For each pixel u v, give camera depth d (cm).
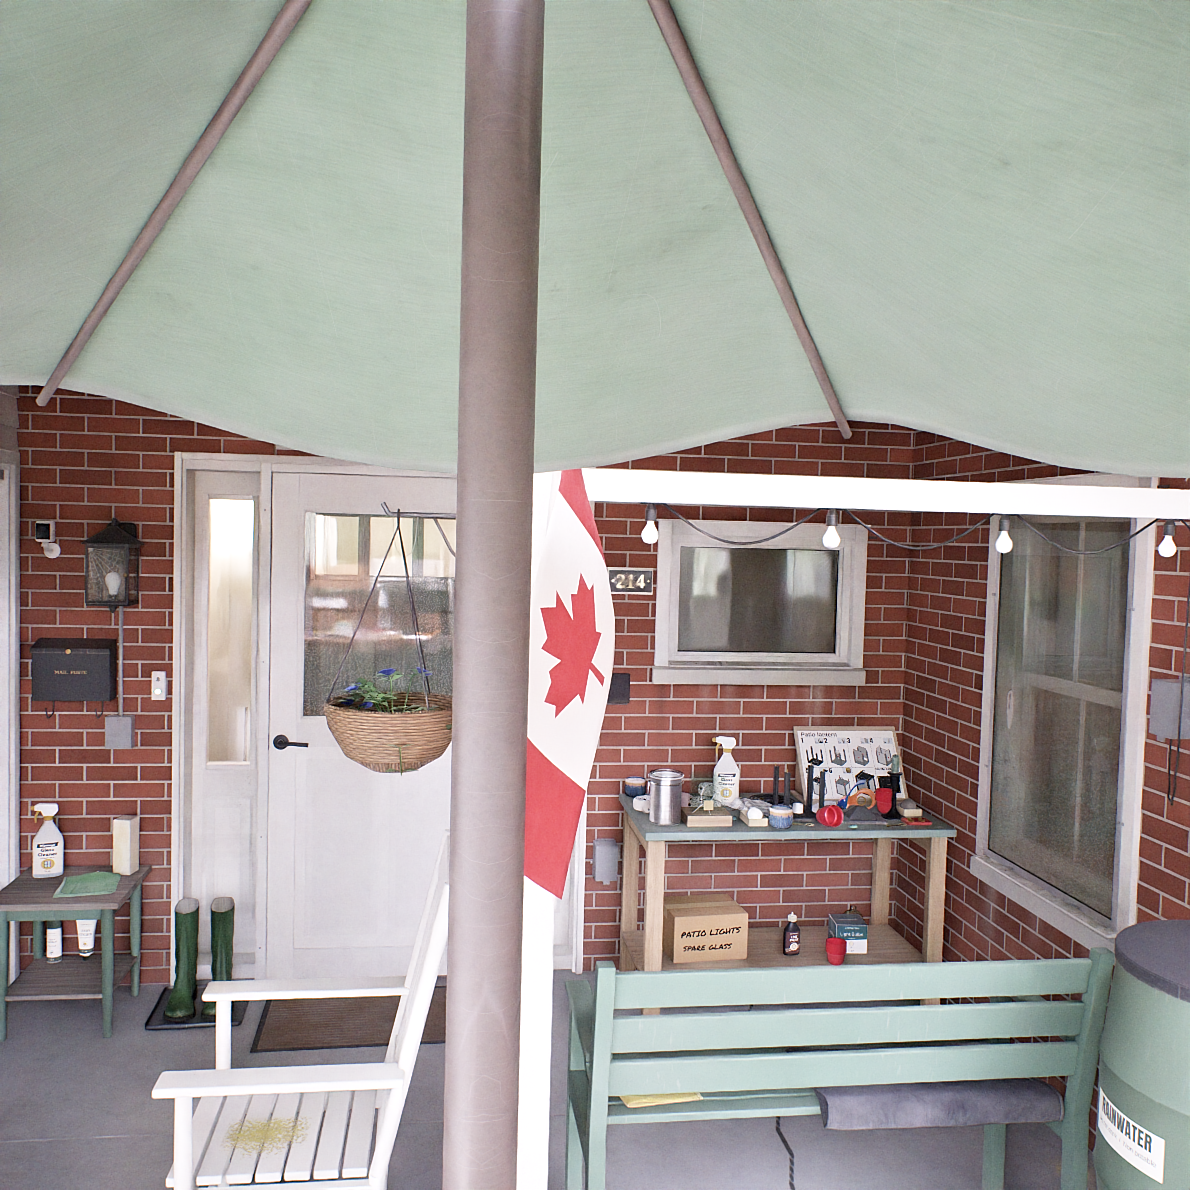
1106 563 387.3
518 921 53.7
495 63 50.7
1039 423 108.2
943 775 432.8
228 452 428.0
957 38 65.4
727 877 464.9
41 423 418.0
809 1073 254.9
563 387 114.9
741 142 87.0
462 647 52.4
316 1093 272.1
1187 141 69.0
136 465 423.5
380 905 443.0
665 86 80.7
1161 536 304.2
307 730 434.6
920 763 453.6
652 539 229.8
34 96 69.3
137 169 88.0
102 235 97.6
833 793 448.1
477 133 51.1
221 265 102.7
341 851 439.2
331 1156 244.9
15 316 107.1
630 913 452.4
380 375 111.4
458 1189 53.5
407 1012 264.4
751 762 463.7
